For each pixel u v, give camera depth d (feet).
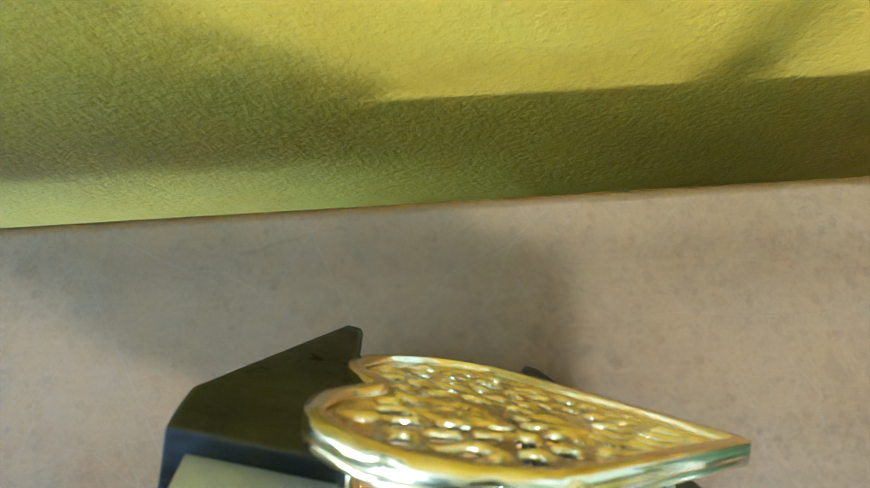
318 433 0.259
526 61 0.663
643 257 0.568
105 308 0.564
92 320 0.562
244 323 0.561
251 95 0.706
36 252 0.573
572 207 0.577
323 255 0.571
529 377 0.457
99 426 0.546
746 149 1.023
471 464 0.234
